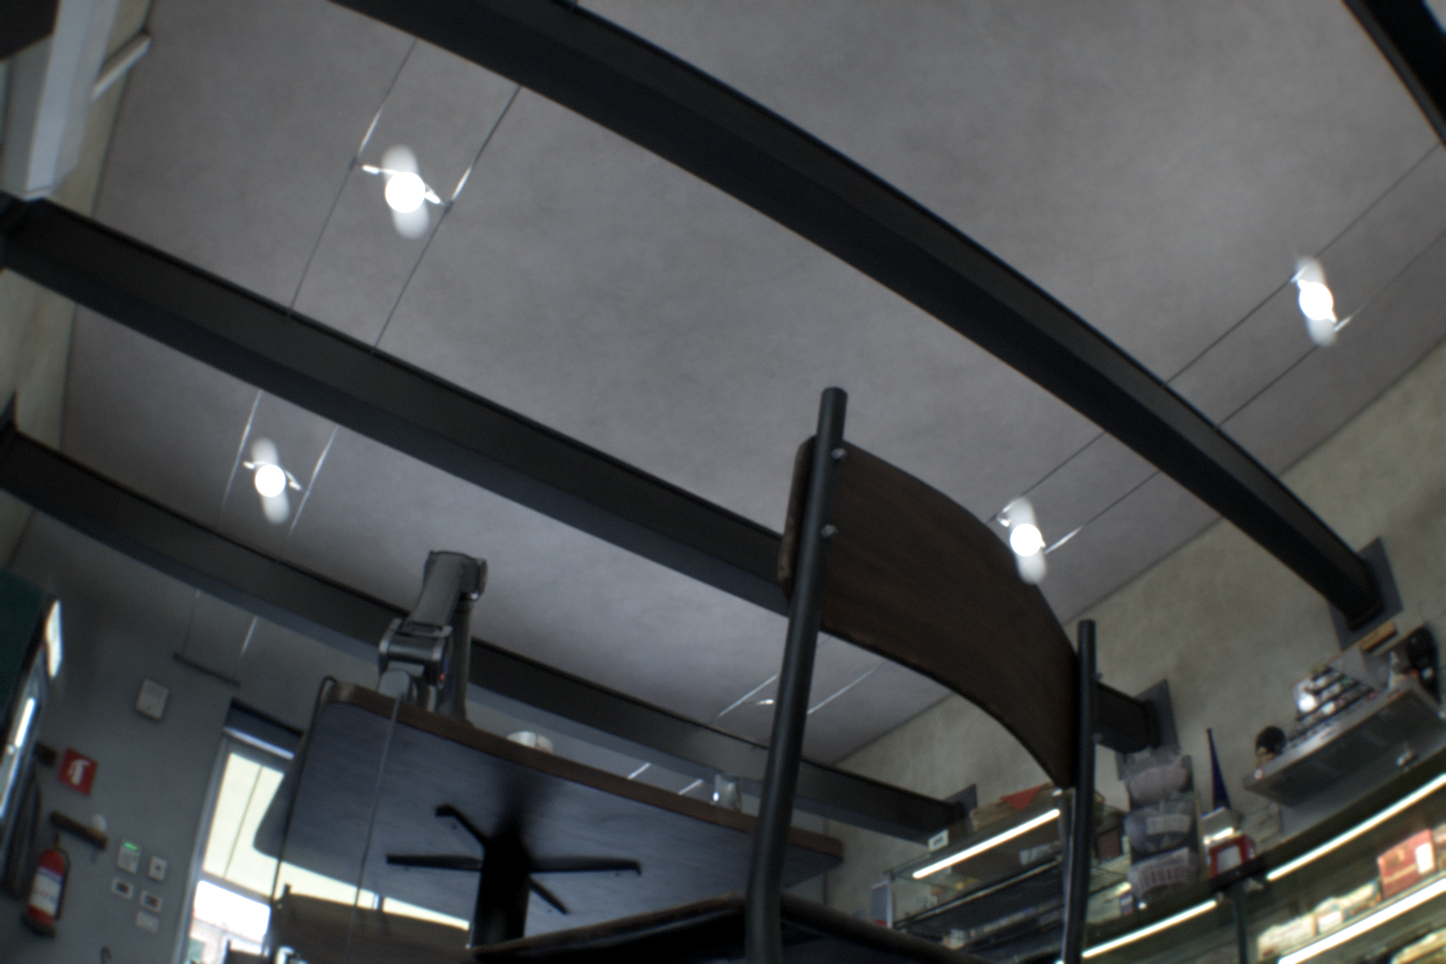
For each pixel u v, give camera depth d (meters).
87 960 3.573
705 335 4.141
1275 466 4.520
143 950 3.812
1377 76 2.798
